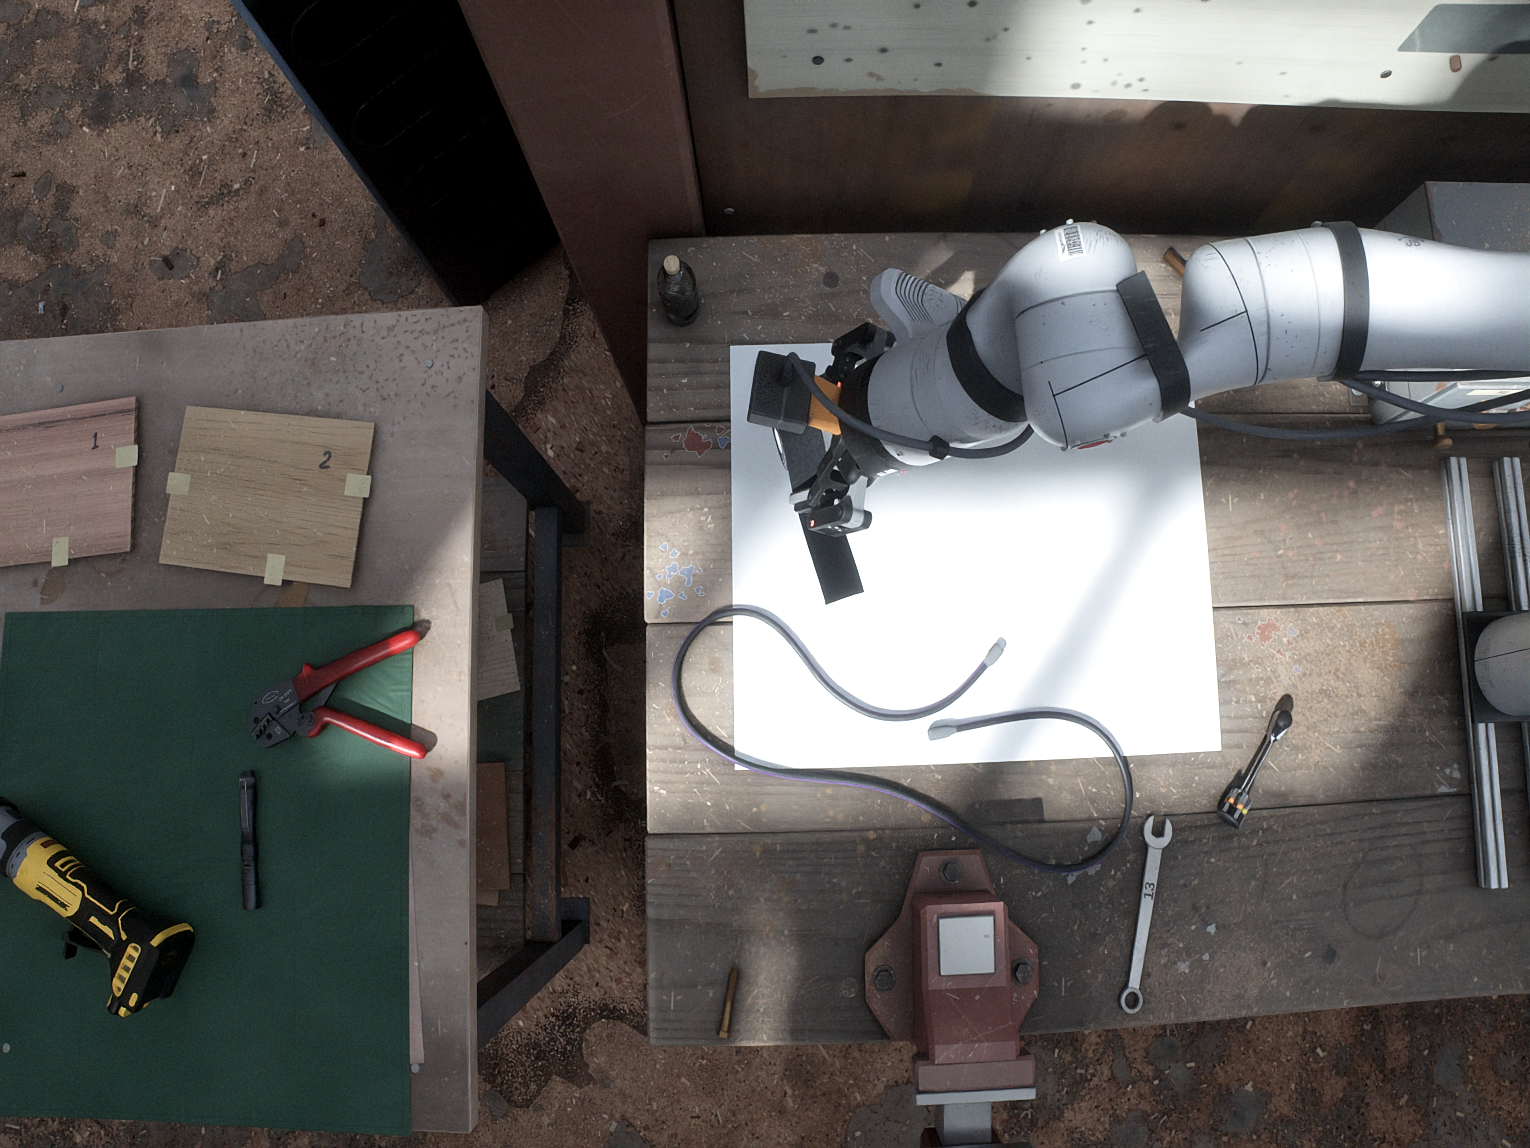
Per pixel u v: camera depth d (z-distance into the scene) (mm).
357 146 1383
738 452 1009
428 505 1071
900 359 631
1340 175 982
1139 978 919
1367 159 951
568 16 718
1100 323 487
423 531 1067
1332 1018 1713
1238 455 1000
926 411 608
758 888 946
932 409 602
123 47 2075
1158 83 811
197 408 1084
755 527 997
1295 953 923
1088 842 945
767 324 1030
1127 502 993
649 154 905
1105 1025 918
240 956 1001
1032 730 962
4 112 2059
